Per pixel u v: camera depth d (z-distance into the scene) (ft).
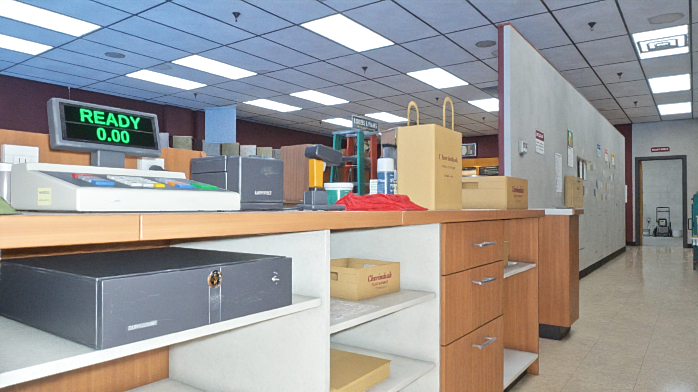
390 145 22.566
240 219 2.927
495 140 44.919
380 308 4.577
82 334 2.426
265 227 3.097
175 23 17.777
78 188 2.532
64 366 2.244
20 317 2.864
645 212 52.932
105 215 2.259
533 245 8.876
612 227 28.854
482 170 44.953
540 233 11.388
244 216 2.953
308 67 23.448
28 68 23.546
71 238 2.130
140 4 16.079
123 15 17.006
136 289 2.464
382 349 5.839
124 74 24.662
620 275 21.672
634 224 38.301
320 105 32.278
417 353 5.567
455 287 5.653
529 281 8.906
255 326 4.209
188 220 2.627
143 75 24.921
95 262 3.004
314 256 3.839
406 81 26.006
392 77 25.217
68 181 2.664
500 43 13.177
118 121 3.428
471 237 6.066
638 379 8.555
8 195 3.061
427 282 5.510
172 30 18.492
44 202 2.722
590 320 13.054
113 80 25.862
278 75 24.882
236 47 20.489
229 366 4.395
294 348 3.945
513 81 13.248
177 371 4.841
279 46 20.353
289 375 3.972
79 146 3.171
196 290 2.761
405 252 5.680
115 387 4.470
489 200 7.418
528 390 8.063
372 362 4.929
